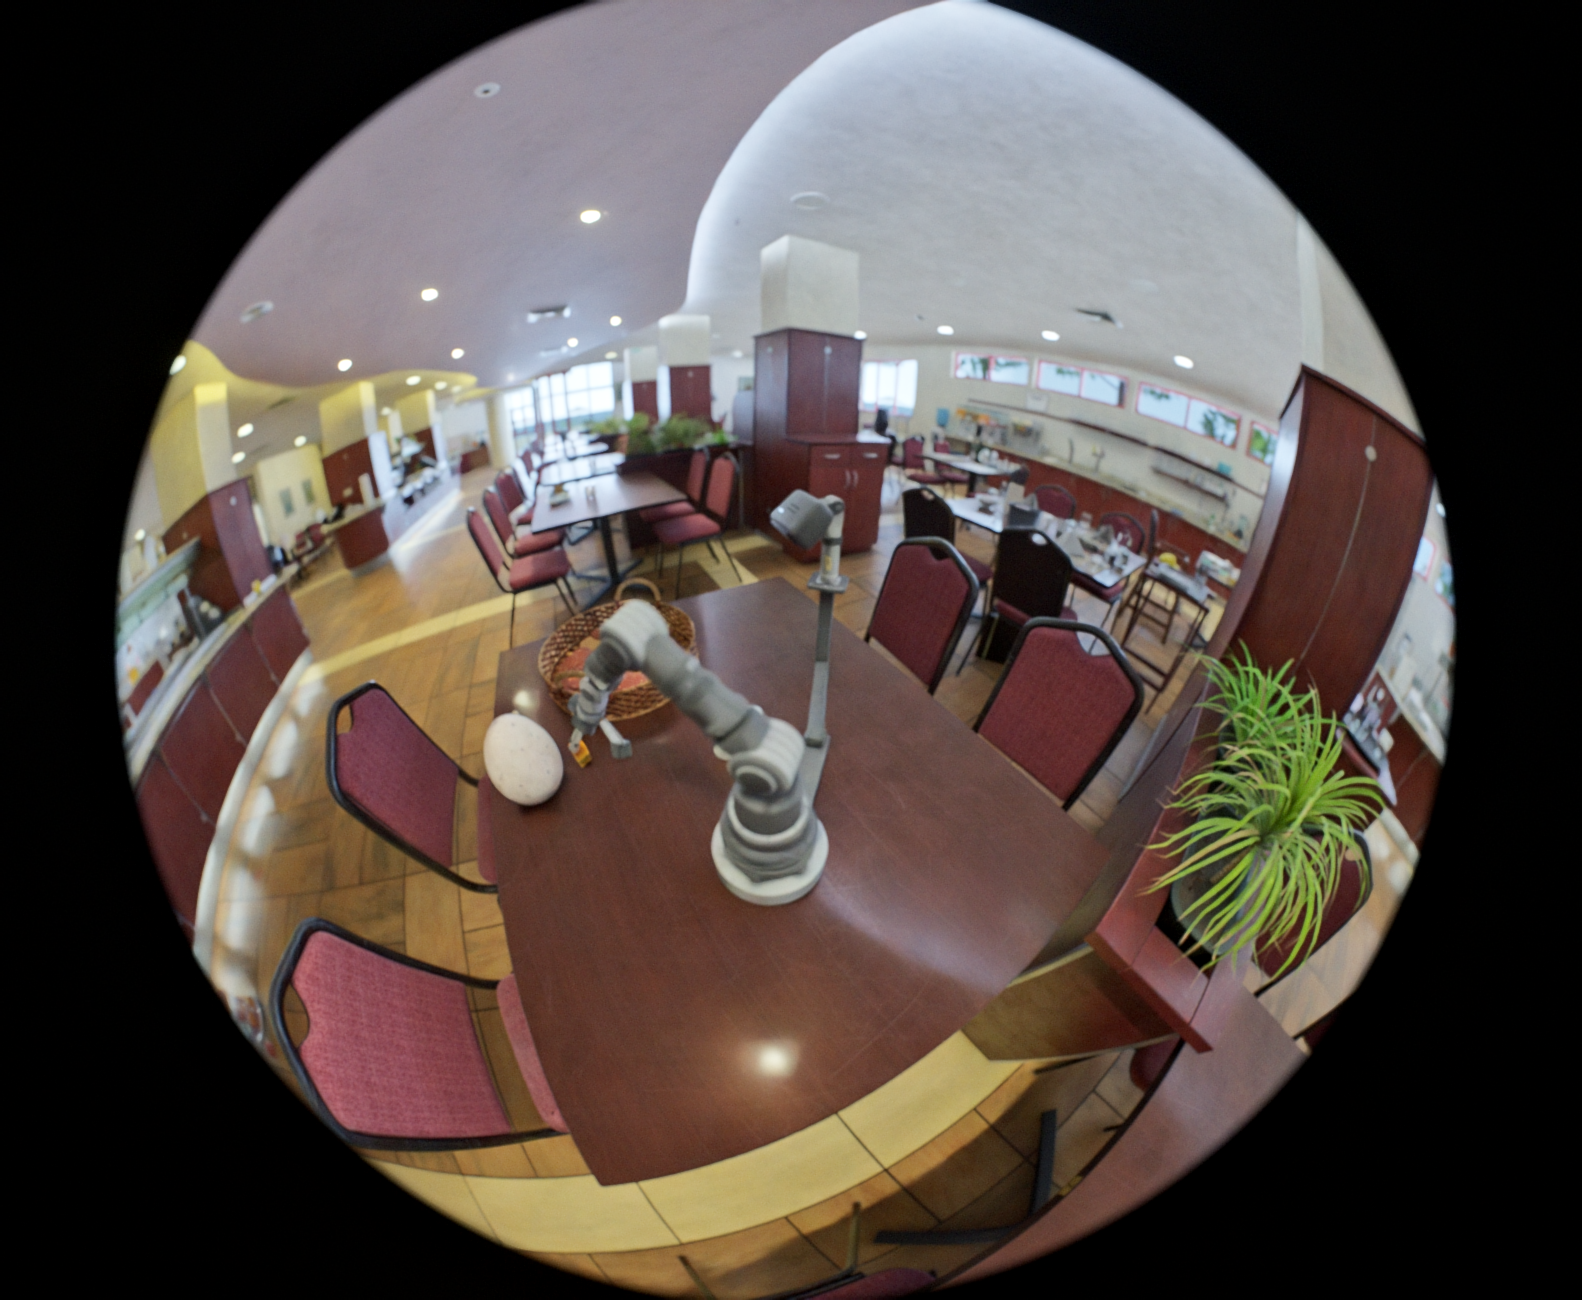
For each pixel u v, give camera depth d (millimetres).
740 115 534
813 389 2837
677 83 317
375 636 2315
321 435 3925
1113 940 304
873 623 1478
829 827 613
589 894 484
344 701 518
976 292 2786
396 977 281
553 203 903
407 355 2265
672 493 2388
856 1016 357
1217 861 338
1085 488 4608
